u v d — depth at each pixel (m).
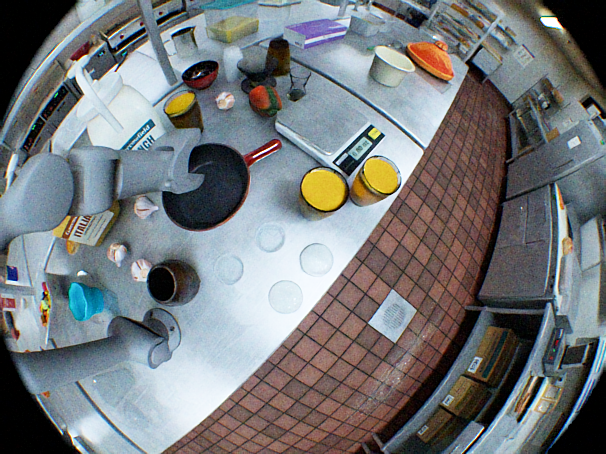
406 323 1.317
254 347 0.363
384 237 1.428
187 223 0.374
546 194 0.958
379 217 0.461
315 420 1.060
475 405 0.752
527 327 0.925
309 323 1.230
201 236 0.394
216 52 0.524
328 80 0.543
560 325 0.530
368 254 1.385
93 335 0.277
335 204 0.334
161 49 0.315
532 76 1.531
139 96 0.229
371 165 0.361
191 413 0.292
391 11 2.840
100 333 0.287
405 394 1.185
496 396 0.792
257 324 0.375
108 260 0.338
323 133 0.431
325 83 0.538
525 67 1.530
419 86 0.627
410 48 0.655
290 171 0.453
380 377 1.201
